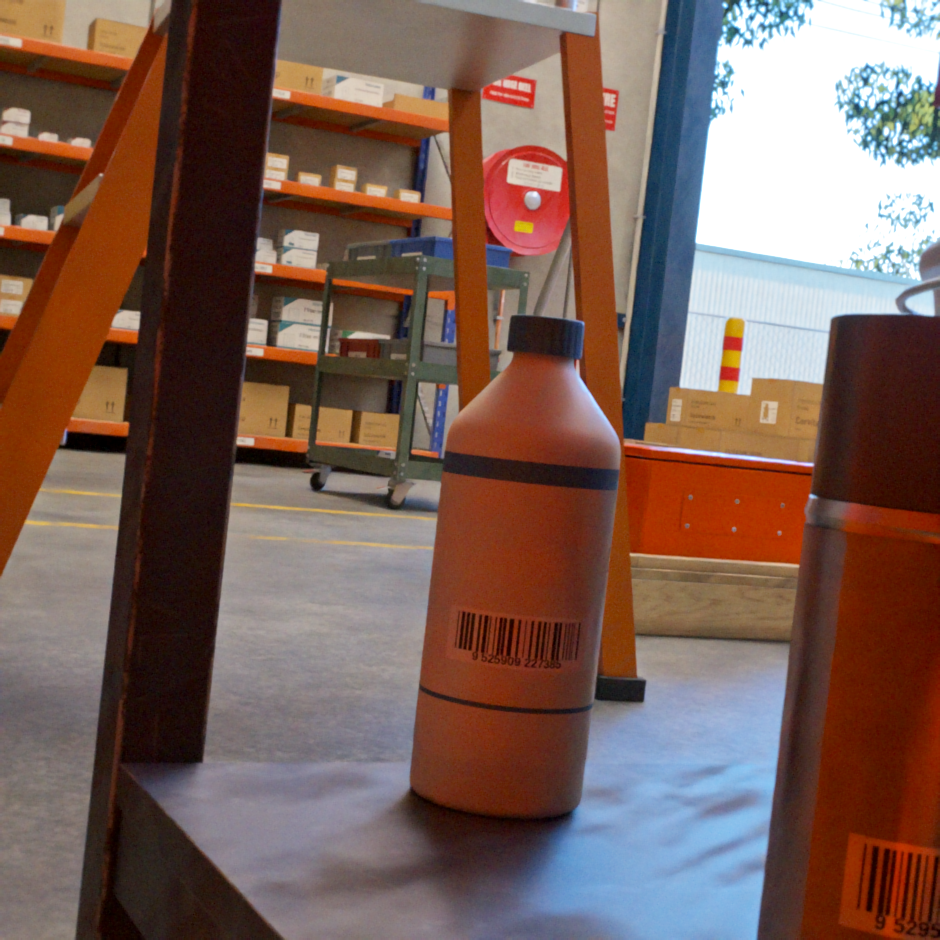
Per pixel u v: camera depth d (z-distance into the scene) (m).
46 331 1.886
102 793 0.705
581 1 8.503
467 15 2.060
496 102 8.346
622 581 2.139
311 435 6.039
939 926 0.374
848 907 0.380
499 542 0.657
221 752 1.598
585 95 2.102
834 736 0.384
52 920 1.067
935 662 0.373
